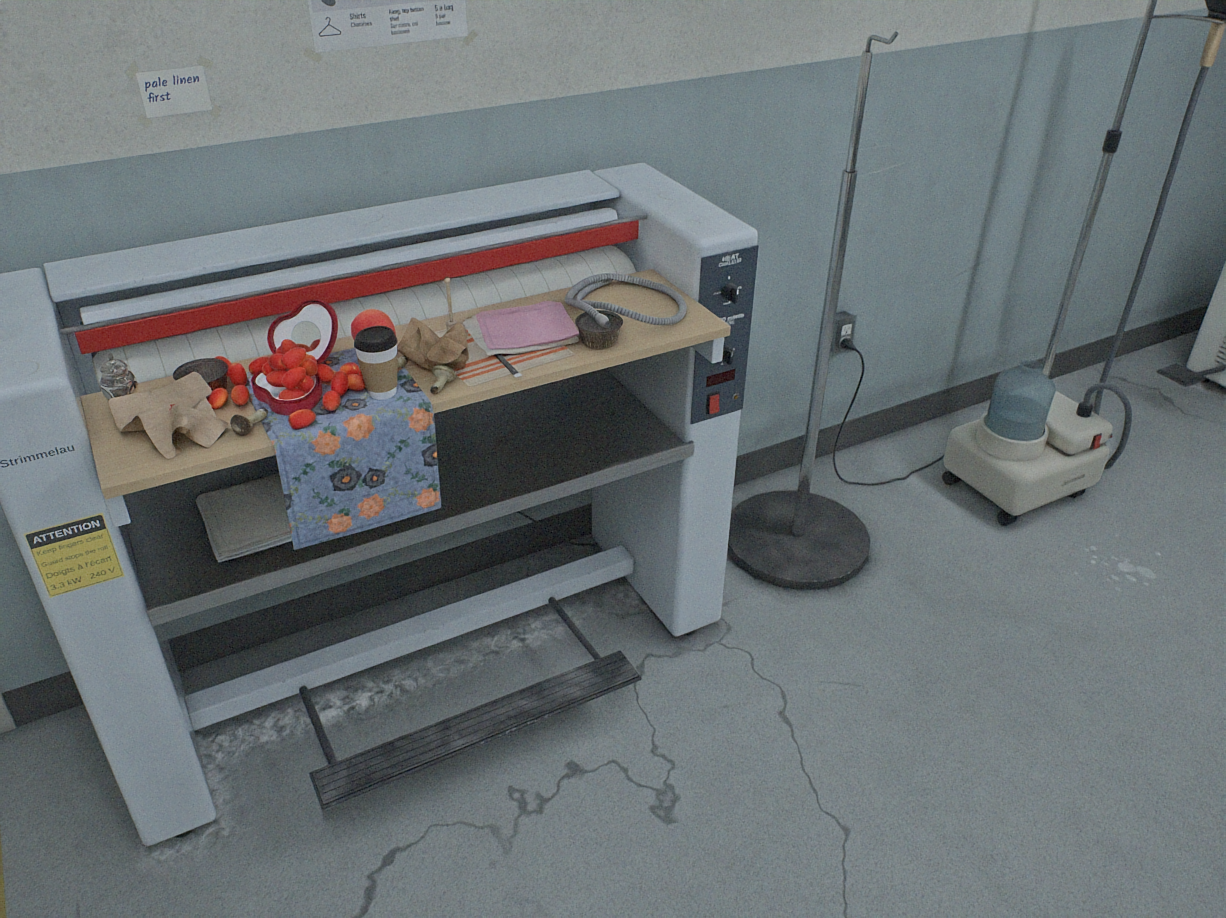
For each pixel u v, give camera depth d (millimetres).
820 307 2845
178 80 1775
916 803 2135
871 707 2347
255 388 1607
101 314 1665
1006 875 2001
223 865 1994
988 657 2482
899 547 2819
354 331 1706
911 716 2327
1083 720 2325
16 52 1641
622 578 2698
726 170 2448
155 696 1799
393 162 2037
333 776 1988
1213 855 2044
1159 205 2662
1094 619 2596
